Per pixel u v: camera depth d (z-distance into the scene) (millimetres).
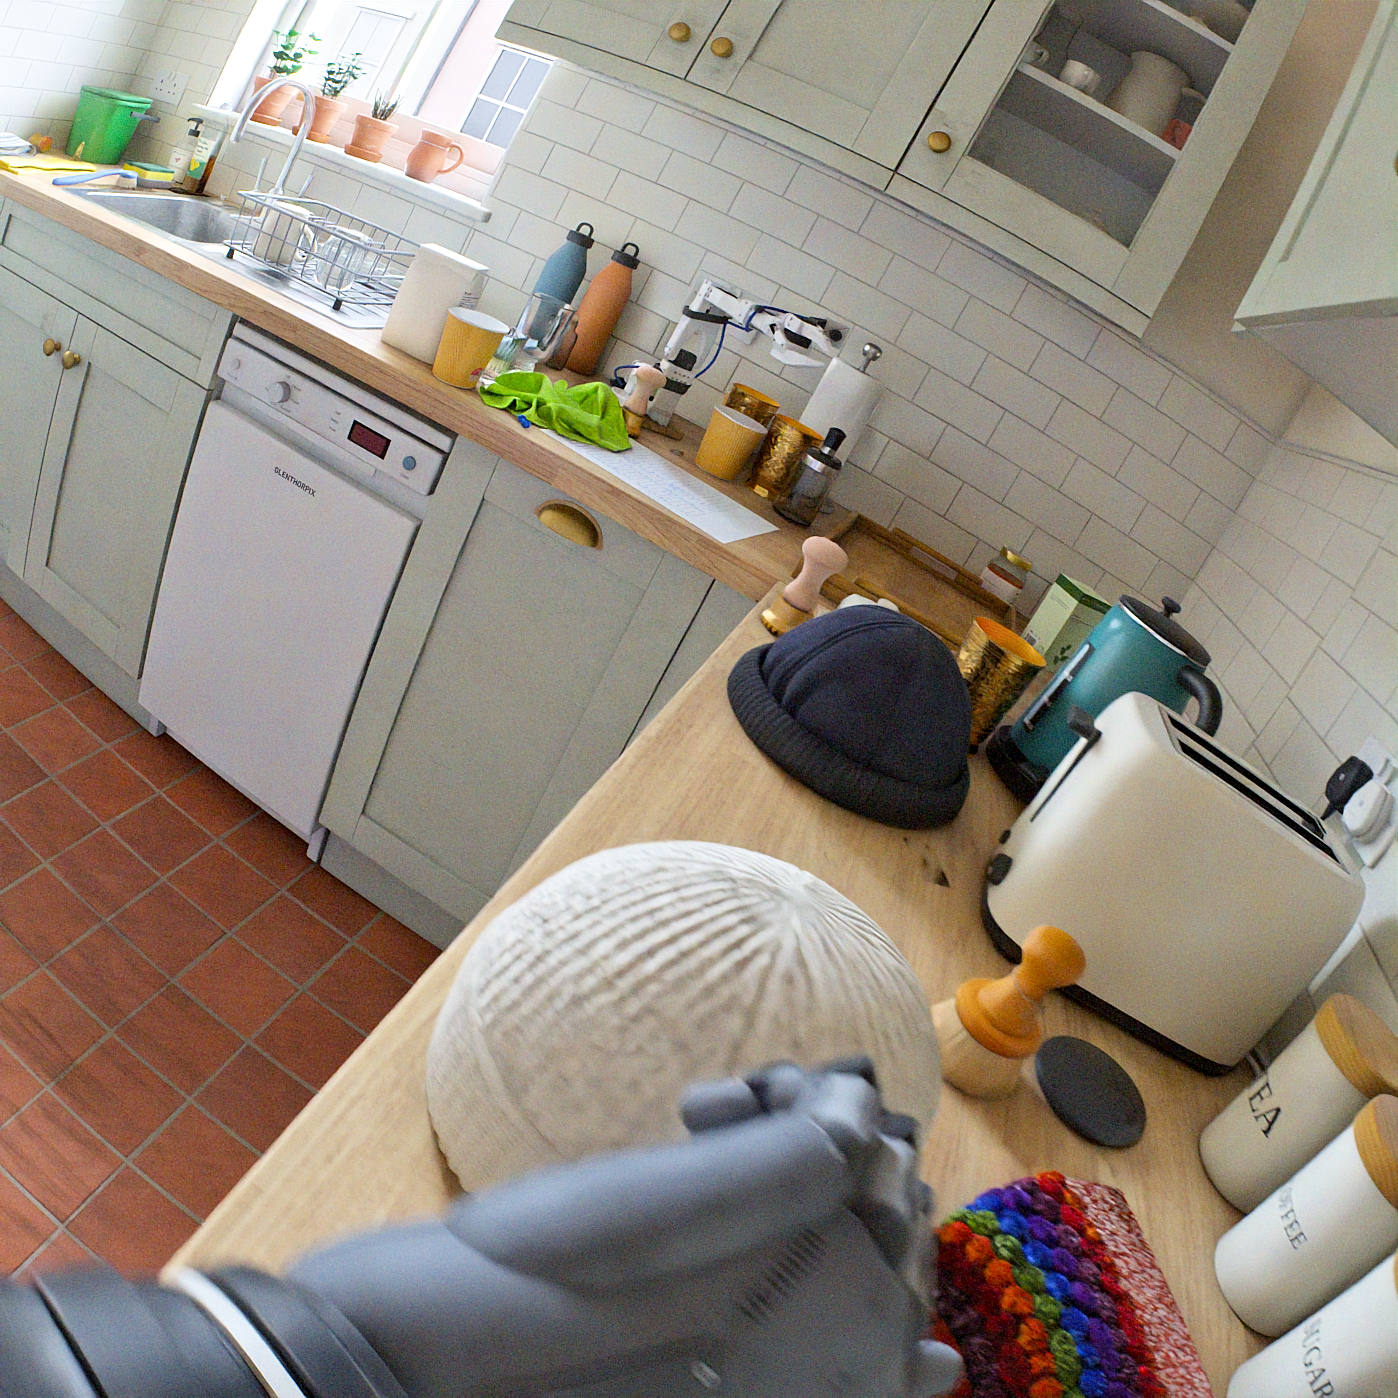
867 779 743
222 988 1319
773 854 651
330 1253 108
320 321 1259
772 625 1003
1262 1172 497
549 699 1360
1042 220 1215
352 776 1488
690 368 1493
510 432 1207
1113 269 1210
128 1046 1132
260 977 1380
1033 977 512
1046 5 1097
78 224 1281
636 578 1265
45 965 1148
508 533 1300
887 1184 161
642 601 1273
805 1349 121
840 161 1263
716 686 836
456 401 1212
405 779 1470
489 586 1331
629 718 1329
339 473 1353
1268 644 1176
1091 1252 373
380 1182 314
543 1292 110
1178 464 1559
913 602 1359
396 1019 388
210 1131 1098
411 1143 337
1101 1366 307
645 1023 298
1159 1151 537
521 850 1443
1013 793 951
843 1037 308
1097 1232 396
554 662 1341
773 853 652
